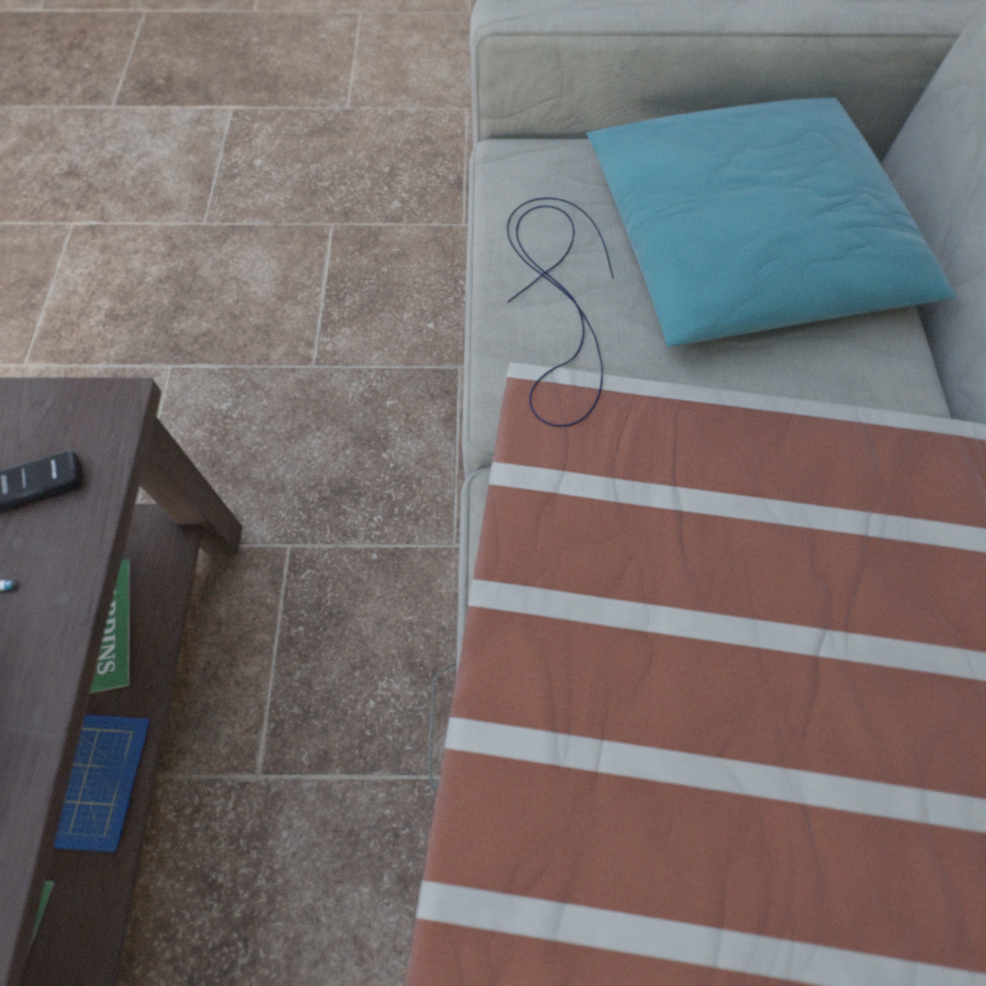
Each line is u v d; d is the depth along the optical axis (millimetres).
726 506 919
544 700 813
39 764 780
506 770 781
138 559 1221
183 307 1628
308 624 1317
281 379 1545
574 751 791
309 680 1274
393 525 1401
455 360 1568
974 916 726
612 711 810
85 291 1647
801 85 1177
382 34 2047
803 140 1069
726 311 973
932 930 721
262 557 1372
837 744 796
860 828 760
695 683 824
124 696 1124
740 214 1004
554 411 975
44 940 985
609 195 1179
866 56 1134
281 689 1267
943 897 733
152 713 1113
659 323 1068
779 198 1014
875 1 1133
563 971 704
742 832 758
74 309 1624
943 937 718
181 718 1245
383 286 1655
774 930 720
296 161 1828
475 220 1163
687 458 948
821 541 899
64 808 1053
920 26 1113
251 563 1367
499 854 746
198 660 1288
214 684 1270
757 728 803
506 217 1158
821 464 945
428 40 2036
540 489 925
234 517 1357
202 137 1865
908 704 815
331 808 1185
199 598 1337
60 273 1669
